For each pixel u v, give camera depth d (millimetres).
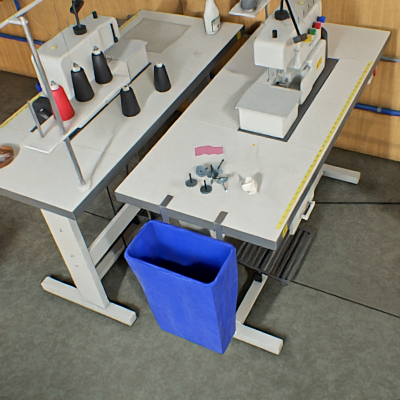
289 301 2212
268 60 1730
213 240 1564
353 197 2601
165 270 1502
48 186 1694
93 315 2248
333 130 1768
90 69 1860
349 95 1900
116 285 2349
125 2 2875
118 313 2184
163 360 2072
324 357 2022
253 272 2334
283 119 1710
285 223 1497
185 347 2104
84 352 2127
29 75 3676
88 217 2664
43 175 1735
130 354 2103
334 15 2386
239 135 1793
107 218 2647
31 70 3630
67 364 2096
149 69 2145
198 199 1593
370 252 2355
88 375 2055
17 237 2609
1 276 2443
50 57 1736
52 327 2224
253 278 2311
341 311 2157
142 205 1630
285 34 1711
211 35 2299
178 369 2040
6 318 2276
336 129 1771
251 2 1950
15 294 2363
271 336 2048
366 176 2697
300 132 1776
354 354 2020
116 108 1970
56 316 2261
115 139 1837
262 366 2018
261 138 1771
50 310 2285
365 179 2682
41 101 1808
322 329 2107
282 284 2275
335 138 1774
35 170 1757
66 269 2438
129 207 2175
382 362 1988
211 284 1455
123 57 2040
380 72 2468
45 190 1682
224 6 2613
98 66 1653
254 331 2070
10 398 2016
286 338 2093
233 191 1604
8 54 3628
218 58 2202
